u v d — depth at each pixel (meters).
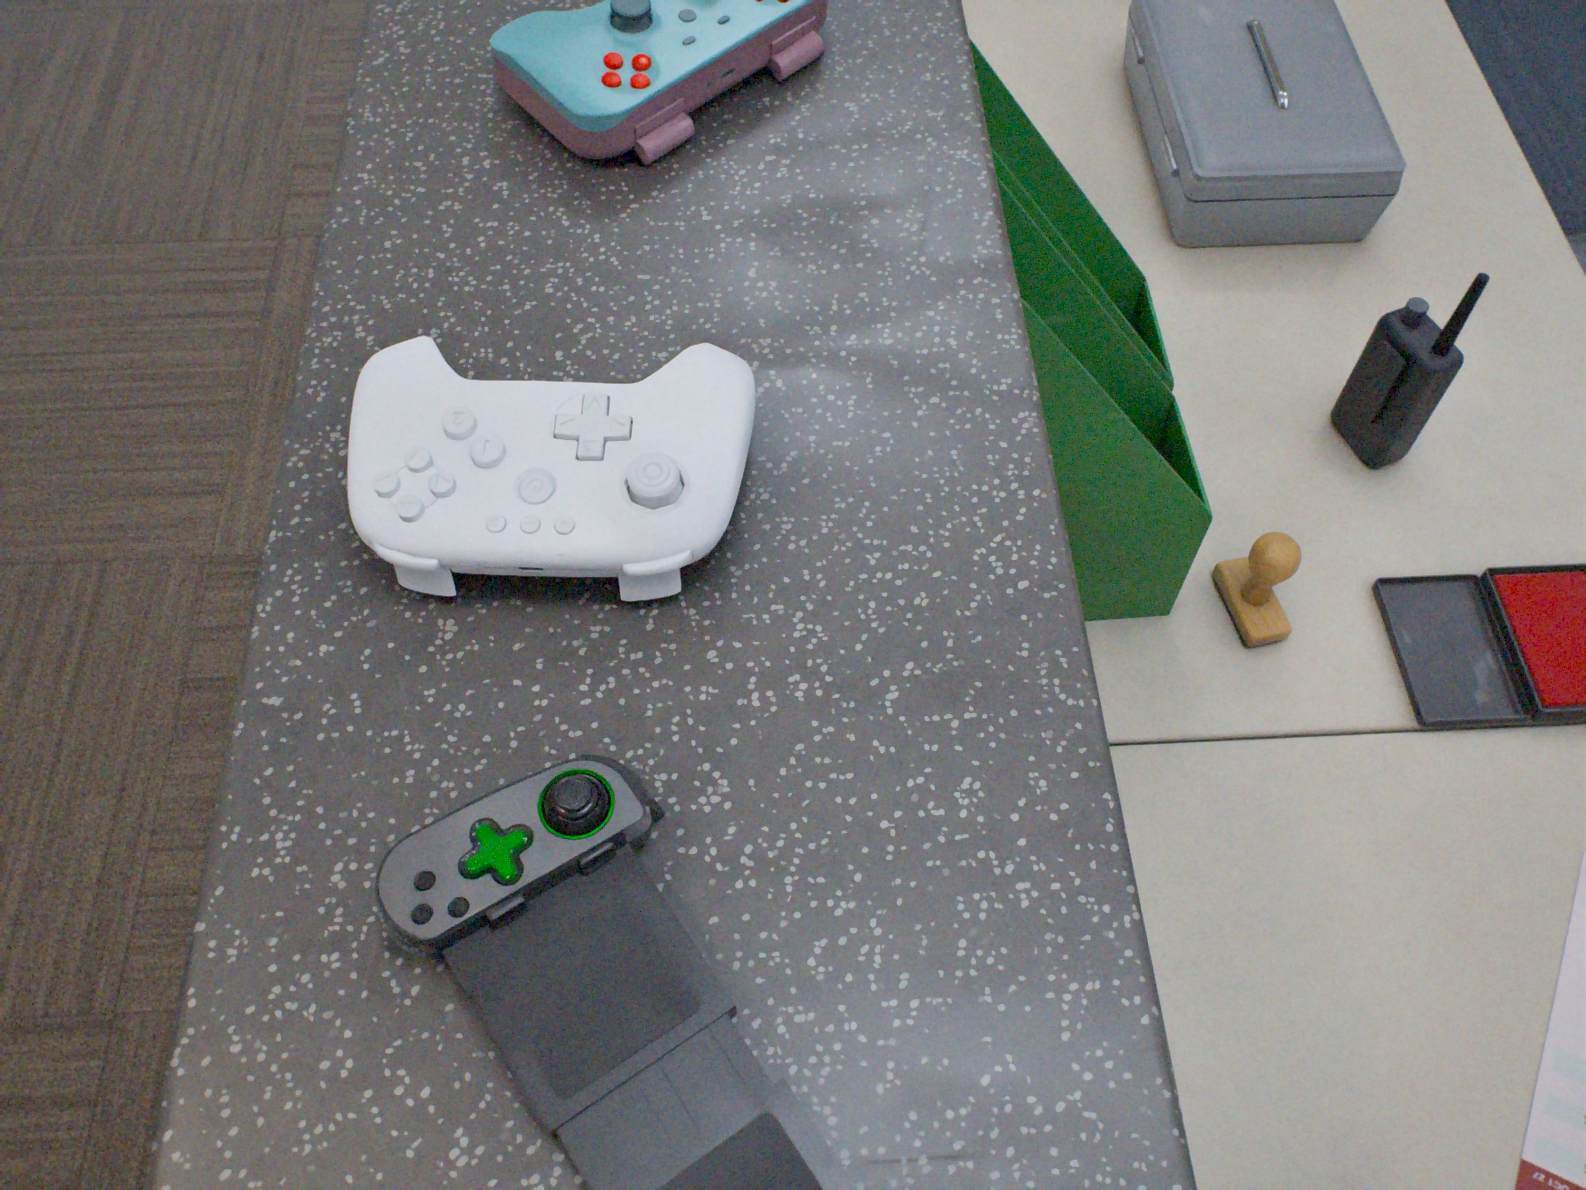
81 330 2.038
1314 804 0.836
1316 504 0.959
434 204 0.617
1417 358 0.891
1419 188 1.136
